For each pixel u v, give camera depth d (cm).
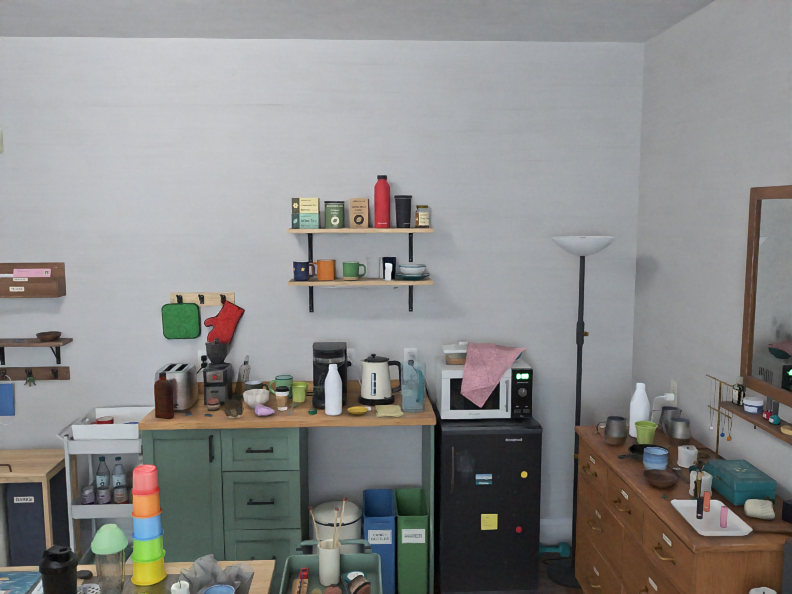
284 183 367.0
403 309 377.9
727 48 284.7
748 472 246.4
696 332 313.1
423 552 344.9
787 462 246.9
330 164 367.0
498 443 334.0
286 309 374.8
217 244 369.0
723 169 288.7
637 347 380.1
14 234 363.3
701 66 306.5
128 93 357.9
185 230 367.3
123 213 364.7
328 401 333.2
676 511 236.8
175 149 362.3
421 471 388.9
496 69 365.6
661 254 348.8
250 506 334.1
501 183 372.6
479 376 340.8
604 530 296.8
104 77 356.4
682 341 326.8
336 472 386.6
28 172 360.0
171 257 368.6
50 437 376.5
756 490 239.4
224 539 334.6
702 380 307.9
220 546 334.9
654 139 356.0
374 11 309.0
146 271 368.8
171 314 368.1
